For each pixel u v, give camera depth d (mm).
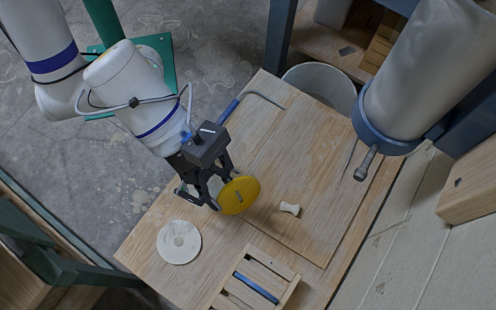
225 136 530
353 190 824
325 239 779
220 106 1628
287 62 1733
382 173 855
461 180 387
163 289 743
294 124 888
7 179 1193
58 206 1431
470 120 374
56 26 521
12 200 1145
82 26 1817
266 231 784
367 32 1591
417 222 550
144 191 1466
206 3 1883
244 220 803
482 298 279
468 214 371
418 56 333
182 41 1775
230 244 784
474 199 343
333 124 891
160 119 547
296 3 1308
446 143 431
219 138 520
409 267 474
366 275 639
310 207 807
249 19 1840
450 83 330
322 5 1487
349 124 905
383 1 1013
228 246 782
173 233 782
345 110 1353
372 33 1589
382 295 505
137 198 1453
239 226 800
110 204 1441
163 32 1798
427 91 355
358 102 484
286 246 775
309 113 901
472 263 327
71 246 1092
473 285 303
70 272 555
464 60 296
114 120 1593
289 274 713
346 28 1596
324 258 763
